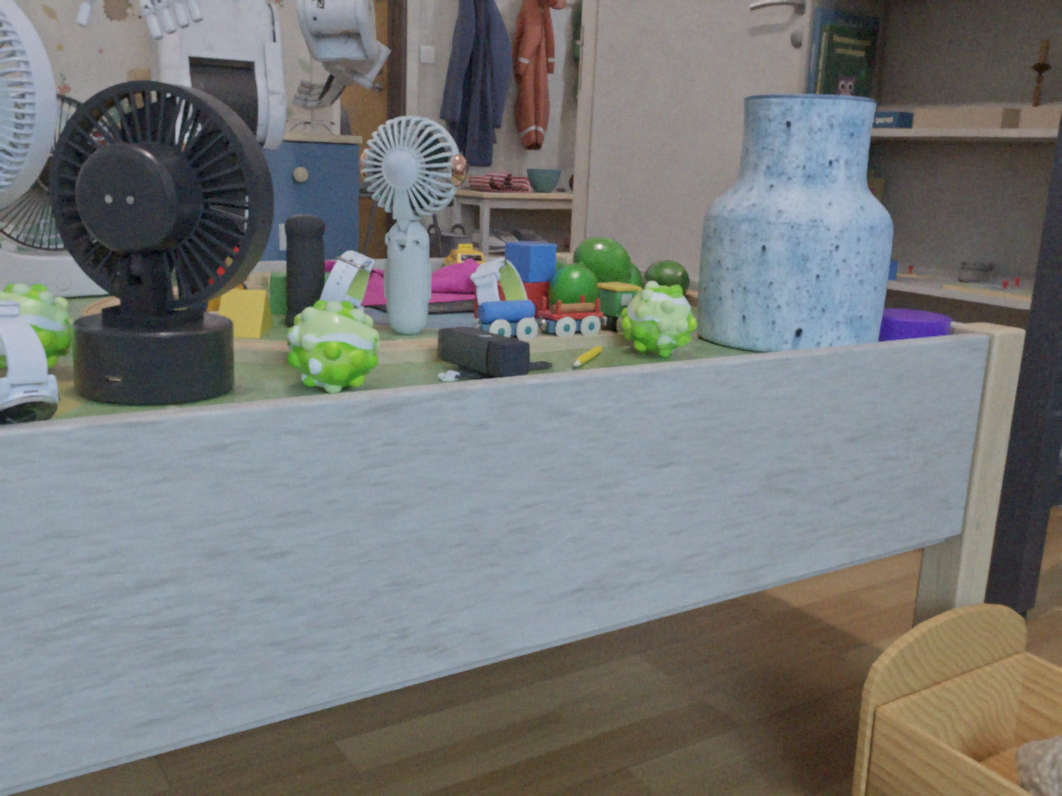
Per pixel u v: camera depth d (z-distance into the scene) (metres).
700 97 2.832
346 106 5.052
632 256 3.141
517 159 5.493
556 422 0.734
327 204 2.385
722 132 2.774
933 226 2.467
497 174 5.168
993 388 1.018
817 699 1.250
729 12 2.713
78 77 2.449
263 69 1.879
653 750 1.126
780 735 1.167
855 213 0.926
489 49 5.157
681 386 0.794
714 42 2.769
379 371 0.807
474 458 0.702
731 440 0.838
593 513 0.772
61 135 0.693
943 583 1.078
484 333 0.804
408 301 0.958
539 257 1.082
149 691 0.610
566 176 5.688
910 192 2.511
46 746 0.584
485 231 5.080
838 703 1.243
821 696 1.258
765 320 0.946
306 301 0.973
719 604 1.507
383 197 0.947
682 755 1.119
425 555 0.697
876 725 0.921
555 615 0.773
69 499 0.561
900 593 1.576
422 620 0.707
